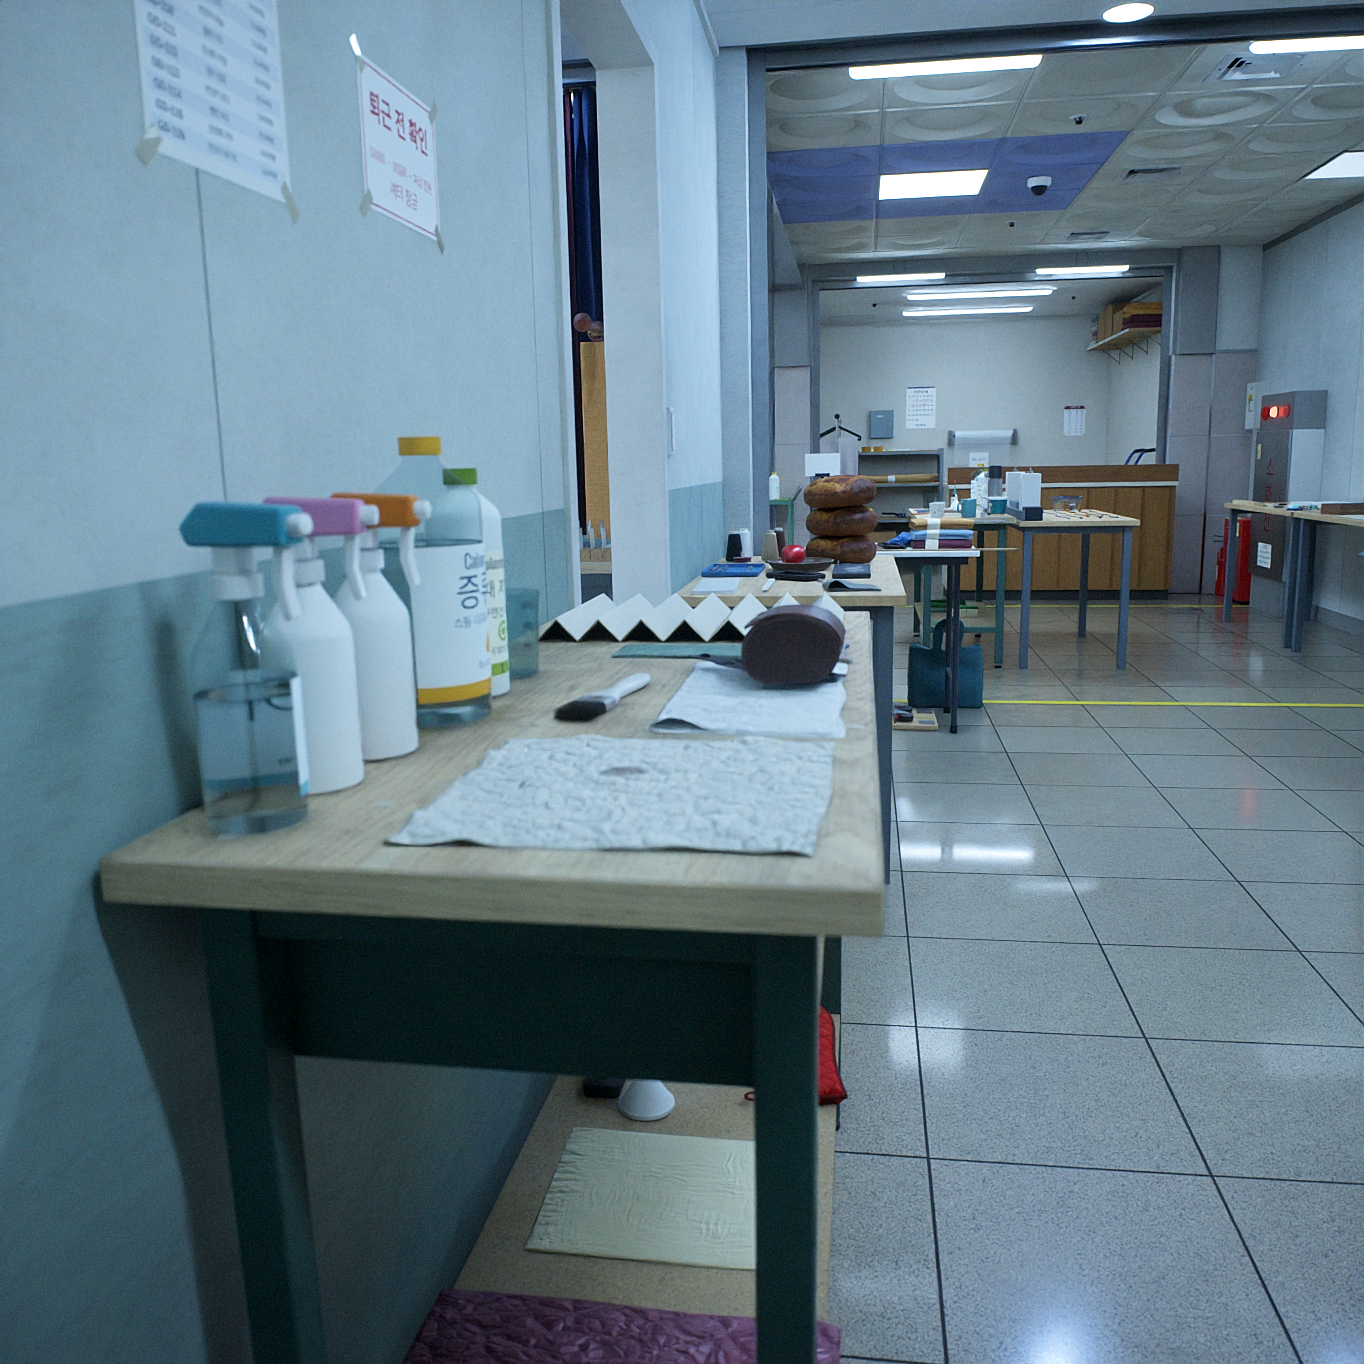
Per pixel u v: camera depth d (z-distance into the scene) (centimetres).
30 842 67.6
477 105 145.5
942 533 451.6
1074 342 1133.0
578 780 87.4
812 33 365.2
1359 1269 153.4
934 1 340.5
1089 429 1146.4
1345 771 393.3
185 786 83.5
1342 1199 168.2
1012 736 454.8
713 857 70.1
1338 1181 172.5
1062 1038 218.7
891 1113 195.2
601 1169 145.7
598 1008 78.0
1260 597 793.0
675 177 301.1
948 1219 167.3
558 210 181.7
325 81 104.0
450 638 104.4
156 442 79.7
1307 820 342.6
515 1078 165.4
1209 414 868.1
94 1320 73.1
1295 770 396.3
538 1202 139.6
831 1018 180.7
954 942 263.7
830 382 1179.0
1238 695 520.0
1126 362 1057.0
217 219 86.8
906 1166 180.3
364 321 113.1
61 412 69.9
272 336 95.4
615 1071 78.7
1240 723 466.7
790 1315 75.0
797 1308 74.8
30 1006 67.6
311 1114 103.1
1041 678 570.6
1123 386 1069.3
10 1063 65.9
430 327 130.6
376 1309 117.1
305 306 101.0
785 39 370.1
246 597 74.6
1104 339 1027.5
